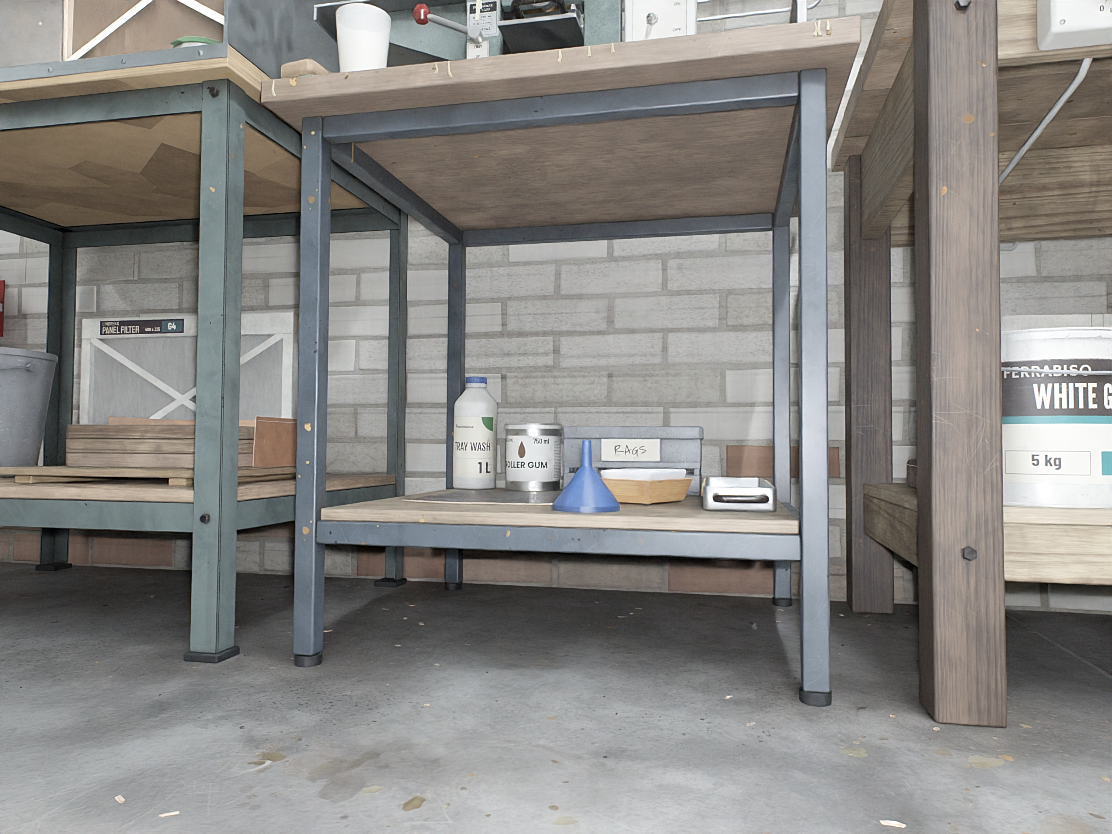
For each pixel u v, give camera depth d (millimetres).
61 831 595
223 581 1068
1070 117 1265
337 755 740
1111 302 1422
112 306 1891
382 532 1019
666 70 927
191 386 1642
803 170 917
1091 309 1427
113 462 1257
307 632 1035
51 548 1839
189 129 1258
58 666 1033
